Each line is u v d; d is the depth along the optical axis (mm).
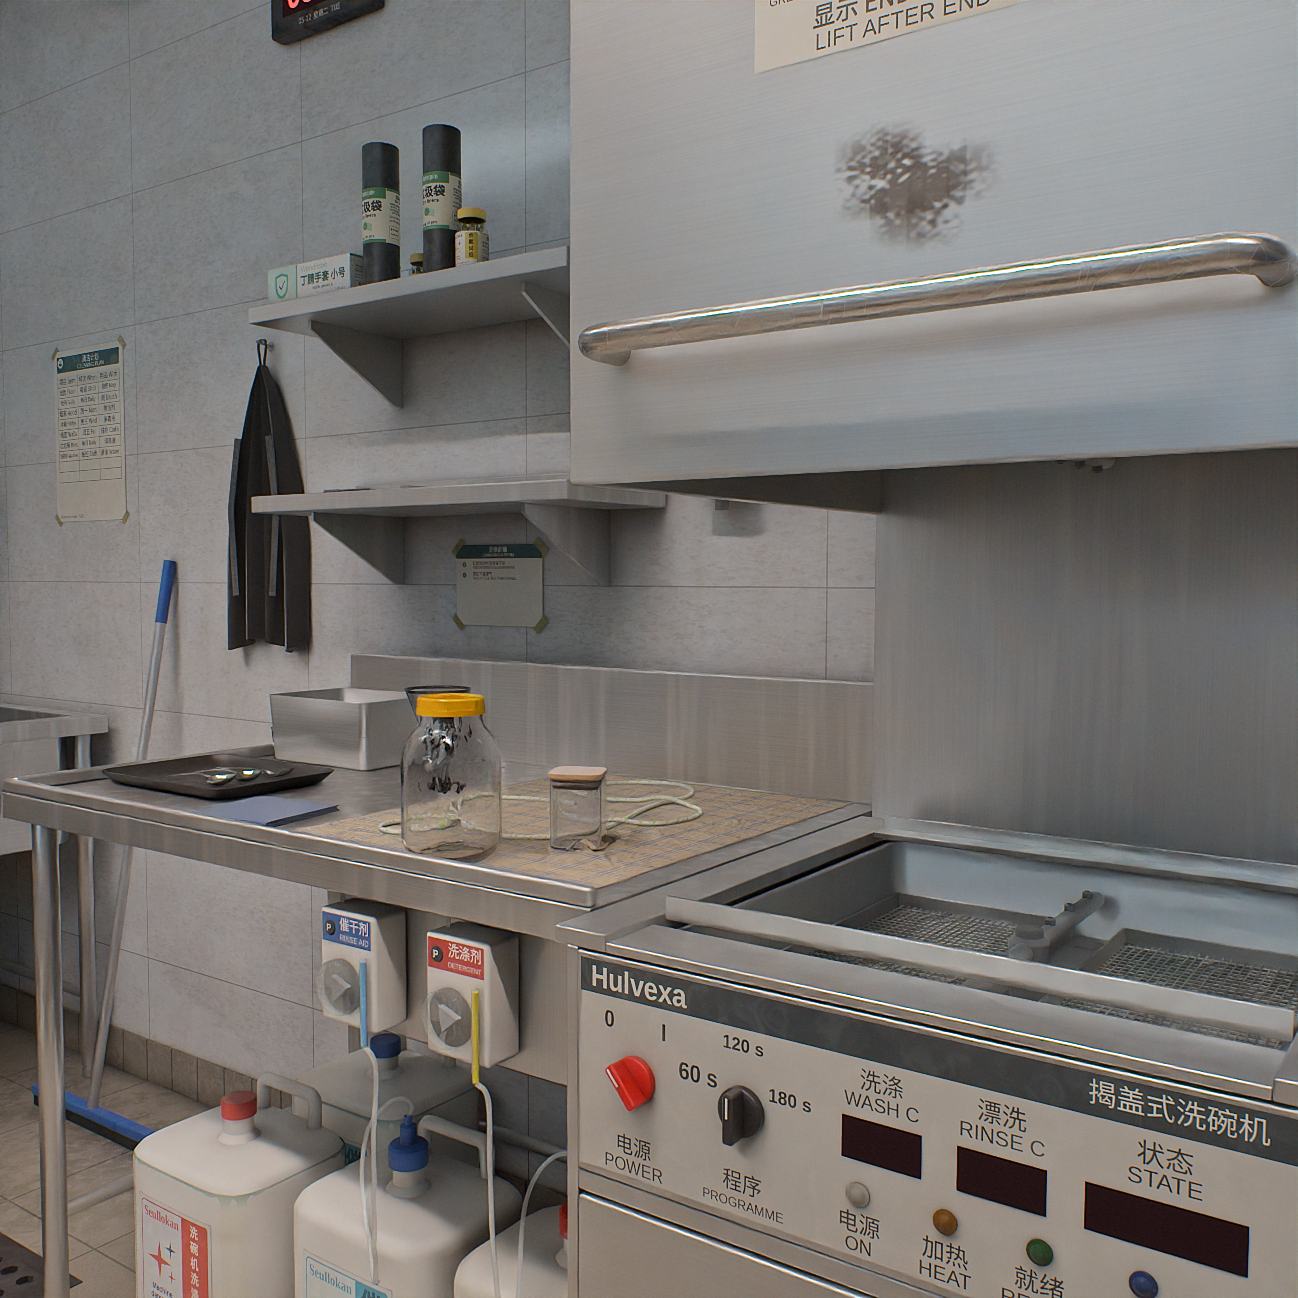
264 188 2599
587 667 2132
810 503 1540
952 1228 970
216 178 2690
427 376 2349
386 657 2417
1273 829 1447
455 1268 1680
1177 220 851
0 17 3169
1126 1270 897
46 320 3108
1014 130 913
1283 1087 833
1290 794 1435
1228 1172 853
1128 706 1535
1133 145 865
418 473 2374
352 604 2499
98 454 2998
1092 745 1563
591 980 1174
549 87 2147
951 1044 967
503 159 2215
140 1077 3006
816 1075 1037
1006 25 912
